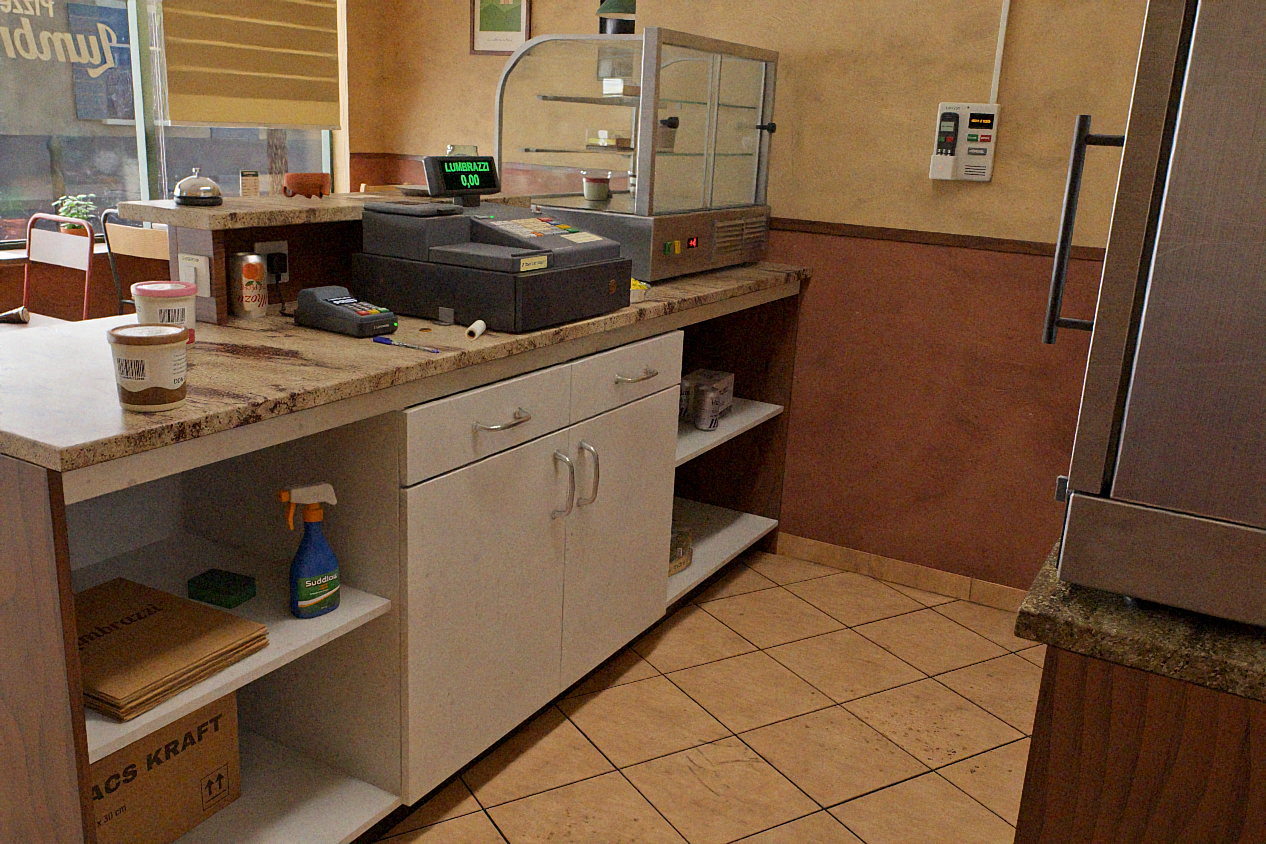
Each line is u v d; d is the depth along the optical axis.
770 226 3.250
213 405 1.433
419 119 6.327
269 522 1.975
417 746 1.938
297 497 1.716
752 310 3.324
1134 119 0.894
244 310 2.016
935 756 2.384
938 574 3.215
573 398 2.189
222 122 5.494
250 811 1.892
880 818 2.158
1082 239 2.832
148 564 1.948
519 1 5.812
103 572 1.906
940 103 2.911
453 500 1.901
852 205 3.118
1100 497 0.972
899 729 2.485
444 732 2.003
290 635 1.715
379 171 6.497
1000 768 2.351
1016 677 2.754
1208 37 0.856
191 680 1.542
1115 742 0.969
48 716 1.362
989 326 2.995
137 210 1.960
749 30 3.163
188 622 1.663
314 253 2.244
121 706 1.450
